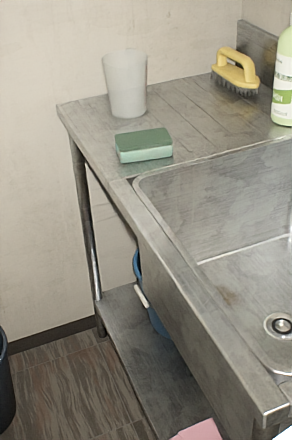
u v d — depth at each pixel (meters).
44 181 1.373
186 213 1.067
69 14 1.170
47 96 1.252
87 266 1.587
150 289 1.044
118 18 1.216
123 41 1.251
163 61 1.318
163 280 0.937
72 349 1.672
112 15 1.207
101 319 1.561
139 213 0.887
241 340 0.661
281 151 1.078
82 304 1.664
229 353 0.645
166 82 1.330
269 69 1.248
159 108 1.210
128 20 1.228
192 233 1.102
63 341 1.700
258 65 1.287
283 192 1.142
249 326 1.003
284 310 1.031
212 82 1.316
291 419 0.680
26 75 1.206
